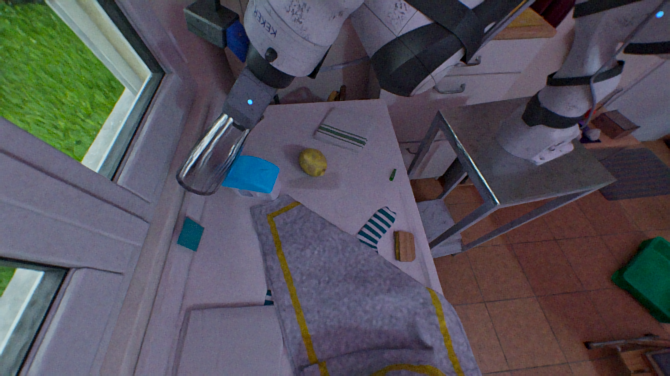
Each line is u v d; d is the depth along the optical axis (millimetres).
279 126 738
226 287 491
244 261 519
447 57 206
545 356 1142
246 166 514
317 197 605
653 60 1204
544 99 523
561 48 1099
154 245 415
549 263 1378
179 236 455
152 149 431
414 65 209
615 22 382
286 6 181
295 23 189
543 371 1111
